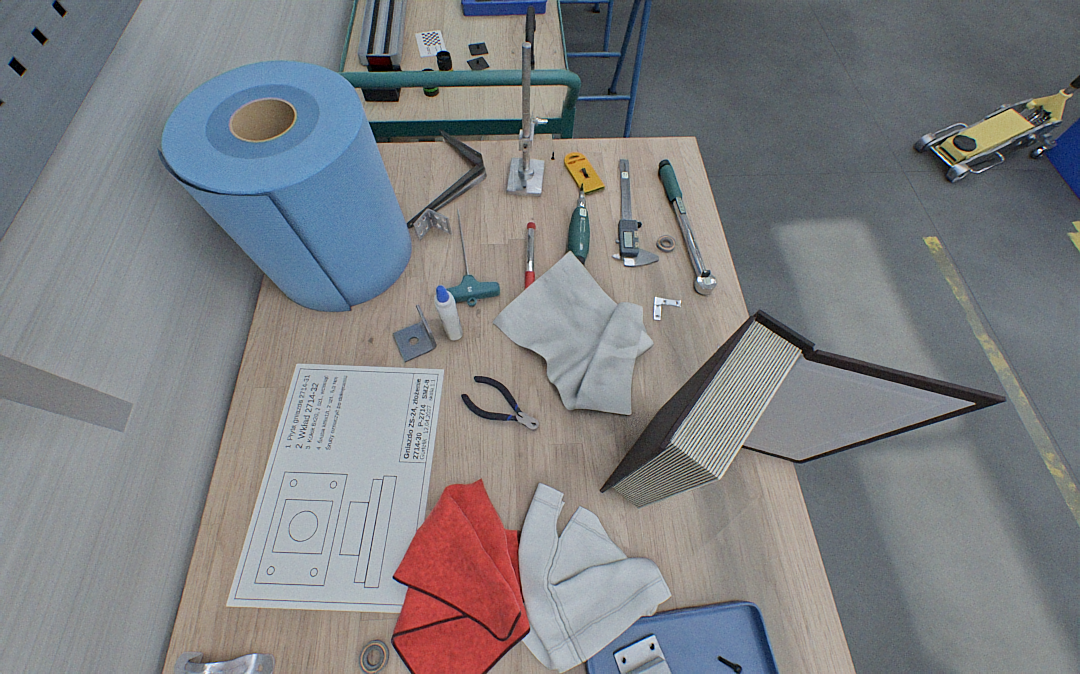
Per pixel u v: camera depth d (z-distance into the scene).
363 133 0.496
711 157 2.044
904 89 2.287
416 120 0.895
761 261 1.792
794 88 2.273
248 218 0.468
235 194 0.440
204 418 0.568
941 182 2.005
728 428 0.325
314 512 0.534
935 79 2.329
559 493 0.539
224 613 0.487
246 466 0.556
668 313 0.664
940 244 1.849
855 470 1.436
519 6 1.044
